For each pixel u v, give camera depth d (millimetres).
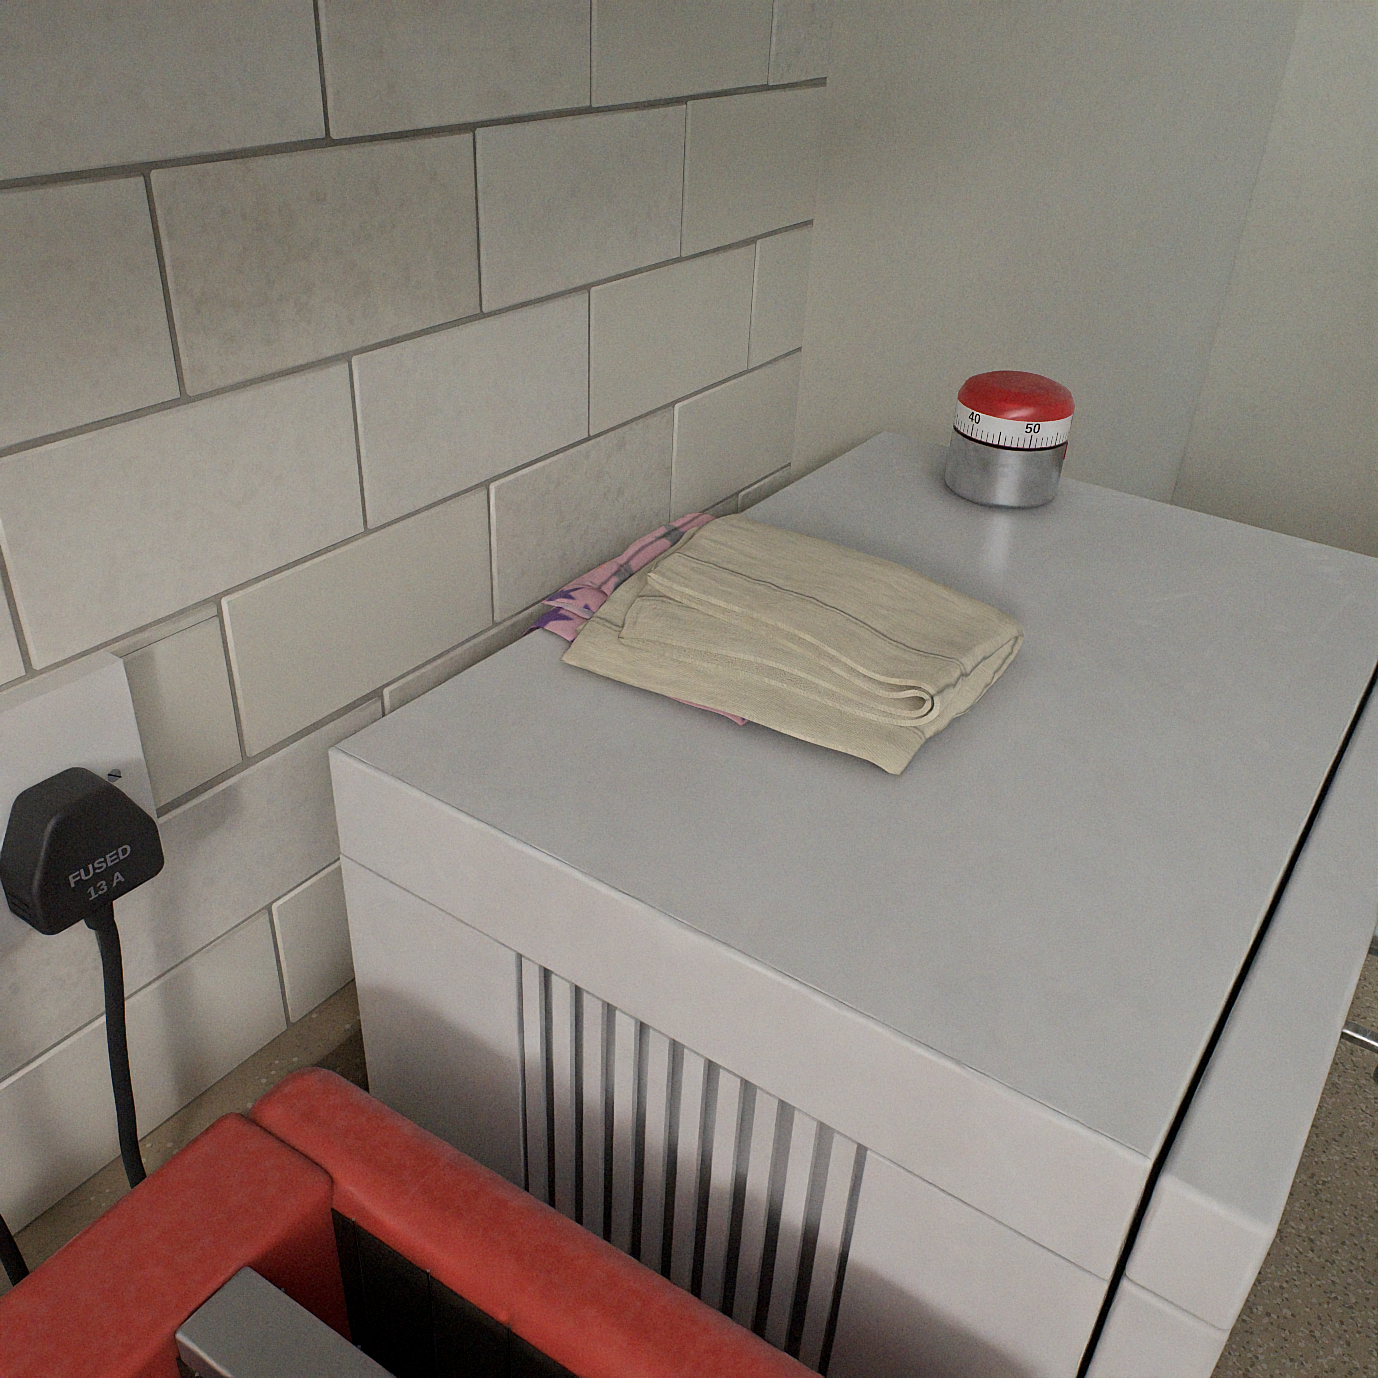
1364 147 1637
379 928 493
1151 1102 338
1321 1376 545
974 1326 386
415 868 461
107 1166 537
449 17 483
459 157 511
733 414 758
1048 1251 355
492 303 554
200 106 411
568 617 548
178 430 445
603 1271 367
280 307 463
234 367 455
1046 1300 363
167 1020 535
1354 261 1695
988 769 469
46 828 416
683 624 514
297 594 516
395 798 449
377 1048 536
